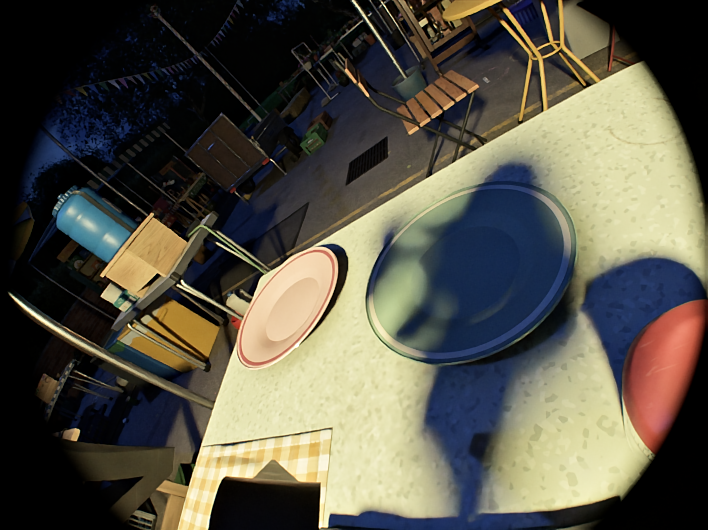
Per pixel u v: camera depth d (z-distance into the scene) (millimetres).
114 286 1748
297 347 324
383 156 2522
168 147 10716
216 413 345
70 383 3209
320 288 353
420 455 177
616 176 202
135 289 1518
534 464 138
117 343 2152
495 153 311
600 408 134
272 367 331
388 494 173
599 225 191
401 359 230
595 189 208
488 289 213
